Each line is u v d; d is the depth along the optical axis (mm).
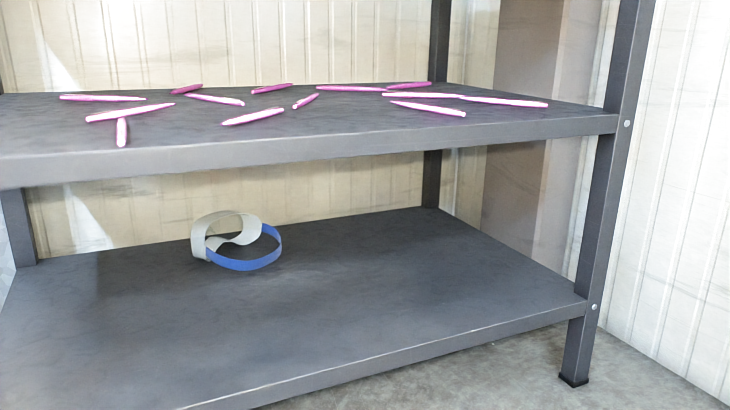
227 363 715
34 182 492
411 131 650
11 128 609
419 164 1525
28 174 488
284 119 699
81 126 628
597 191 852
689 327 966
